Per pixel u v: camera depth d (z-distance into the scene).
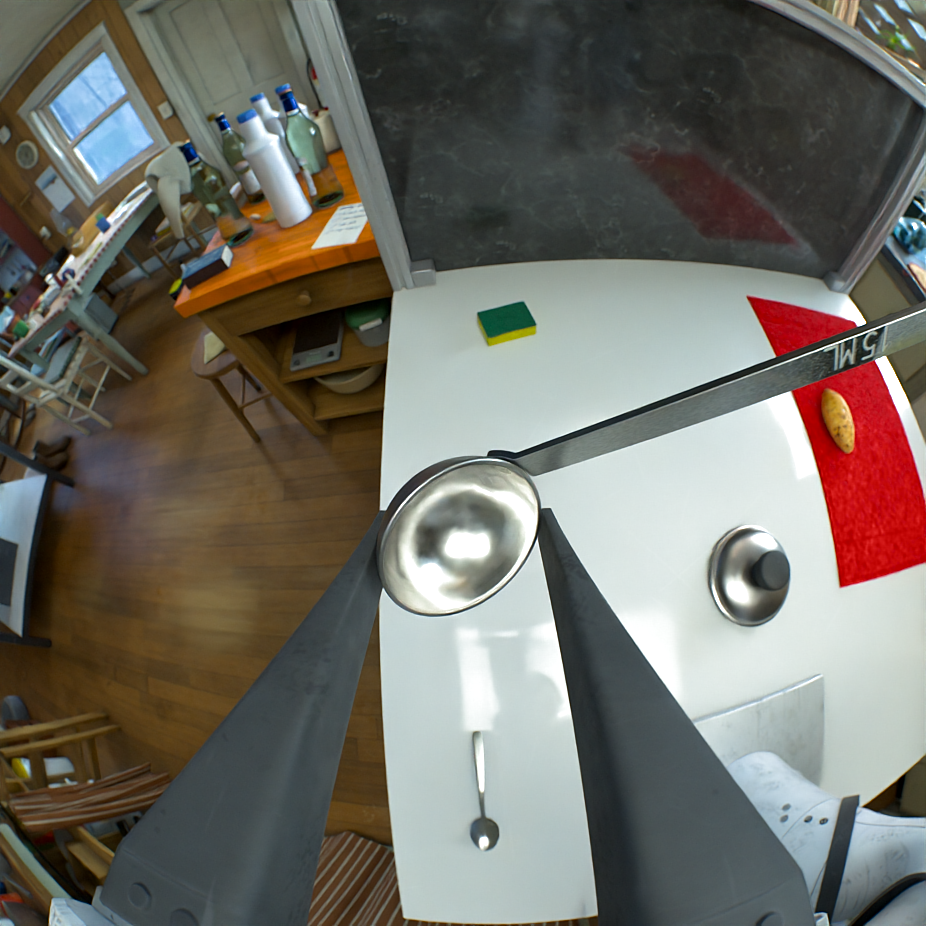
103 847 0.328
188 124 1.355
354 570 0.091
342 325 1.066
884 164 0.231
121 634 1.133
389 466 0.490
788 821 0.146
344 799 0.852
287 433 1.394
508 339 0.543
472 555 0.129
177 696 1.017
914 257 0.501
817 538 0.369
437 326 0.576
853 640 0.301
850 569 0.337
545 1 0.200
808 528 0.377
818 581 0.347
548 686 0.363
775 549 0.354
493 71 0.299
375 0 0.194
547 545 0.106
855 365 0.052
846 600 0.326
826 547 0.361
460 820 0.307
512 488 0.118
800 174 0.343
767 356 0.486
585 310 0.556
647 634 0.369
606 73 0.286
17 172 0.831
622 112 0.338
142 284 2.311
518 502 0.121
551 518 0.112
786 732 0.272
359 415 1.378
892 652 0.270
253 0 0.768
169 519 1.320
